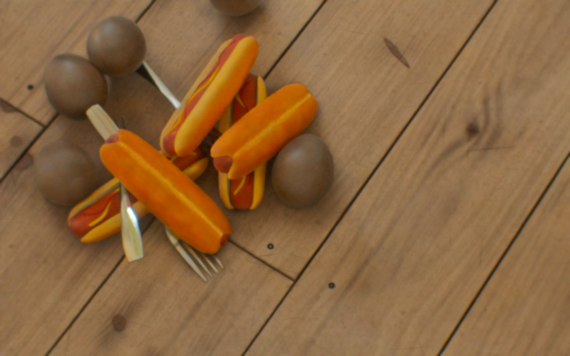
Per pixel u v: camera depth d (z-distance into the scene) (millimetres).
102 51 1281
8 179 1294
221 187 1257
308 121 1292
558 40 1357
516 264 1246
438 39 1359
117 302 1234
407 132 1311
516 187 1283
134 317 1228
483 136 1308
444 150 1302
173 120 1267
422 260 1250
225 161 1217
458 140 1306
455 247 1255
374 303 1231
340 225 1267
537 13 1372
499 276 1241
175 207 1222
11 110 1328
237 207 1255
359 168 1294
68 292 1240
